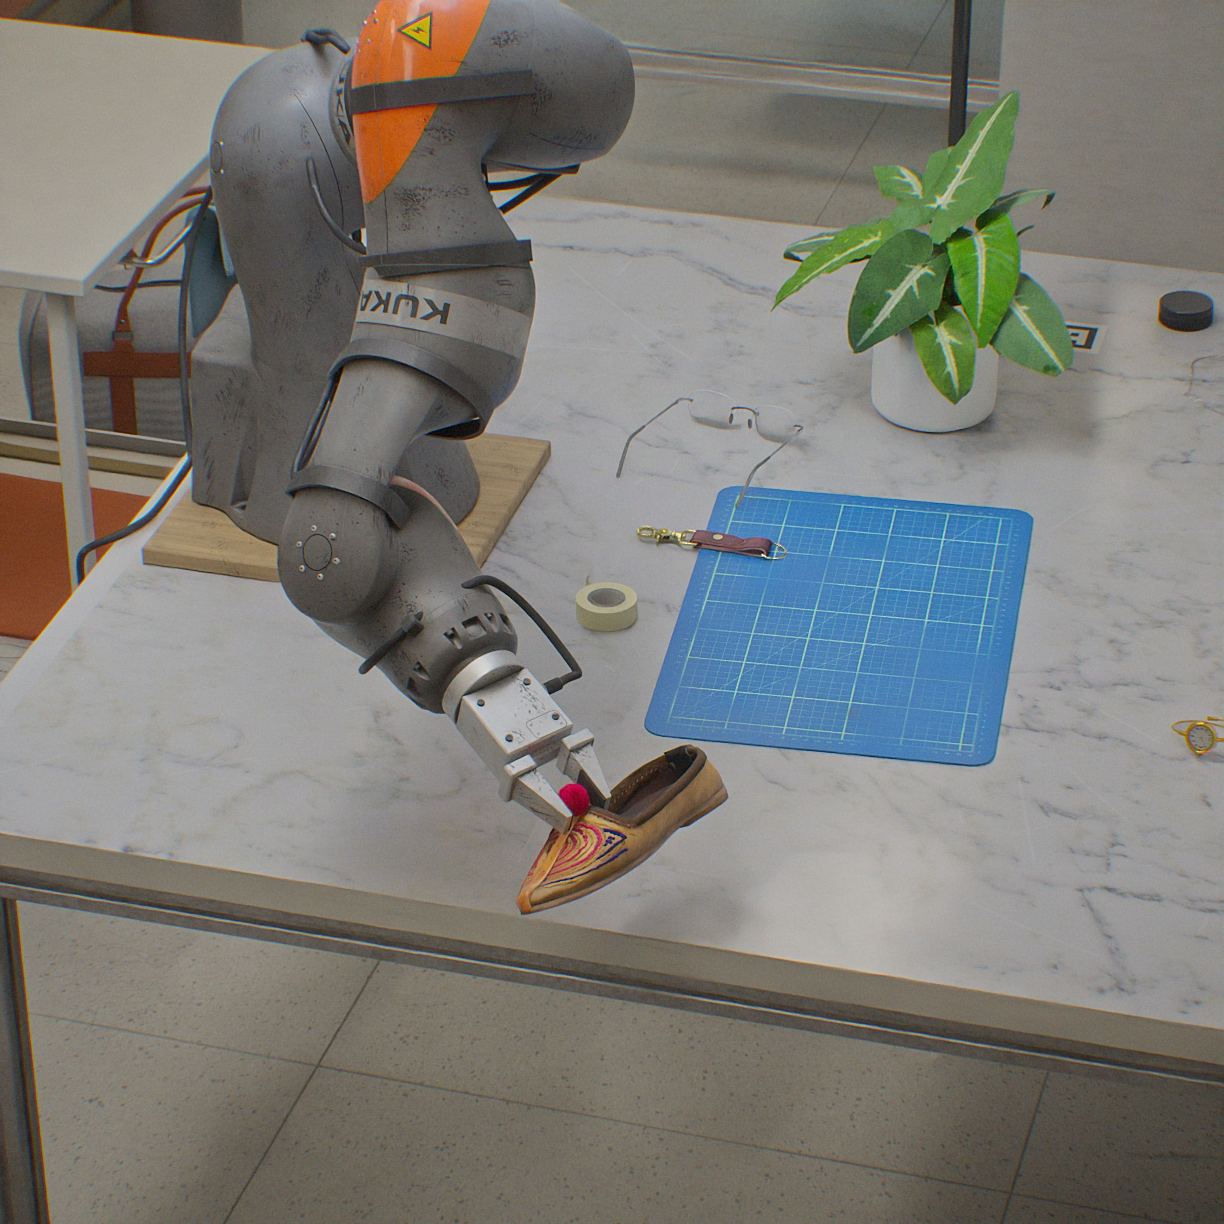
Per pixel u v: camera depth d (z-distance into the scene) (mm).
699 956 2800
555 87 2768
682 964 2808
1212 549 3334
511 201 2940
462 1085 4052
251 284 3213
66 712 3088
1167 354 3683
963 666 3150
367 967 4245
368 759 3024
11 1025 3052
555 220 3968
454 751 3035
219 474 3350
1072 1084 4054
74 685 3126
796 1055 4100
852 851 2906
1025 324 3426
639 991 2846
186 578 3286
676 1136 3974
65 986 4212
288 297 3197
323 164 3126
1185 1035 2714
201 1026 4146
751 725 3066
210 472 3353
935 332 3424
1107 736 3056
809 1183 3904
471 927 2846
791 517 3381
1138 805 2965
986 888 2862
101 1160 3937
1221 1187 3899
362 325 2782
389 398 2739
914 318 3413
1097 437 3526
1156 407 3581
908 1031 2797
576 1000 4189
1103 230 4301
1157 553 3327
